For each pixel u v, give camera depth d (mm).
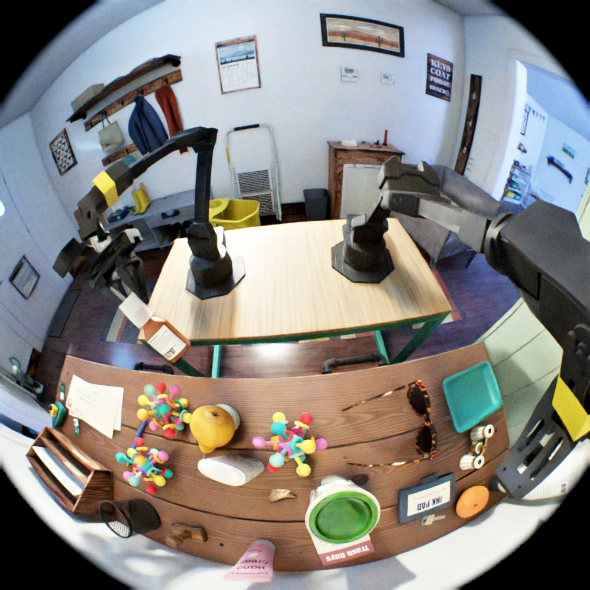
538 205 71
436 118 1317
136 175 302
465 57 669
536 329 316
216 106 1289
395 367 368
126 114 1105
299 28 783
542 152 1698
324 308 565
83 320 1449
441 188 1446
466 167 1446
